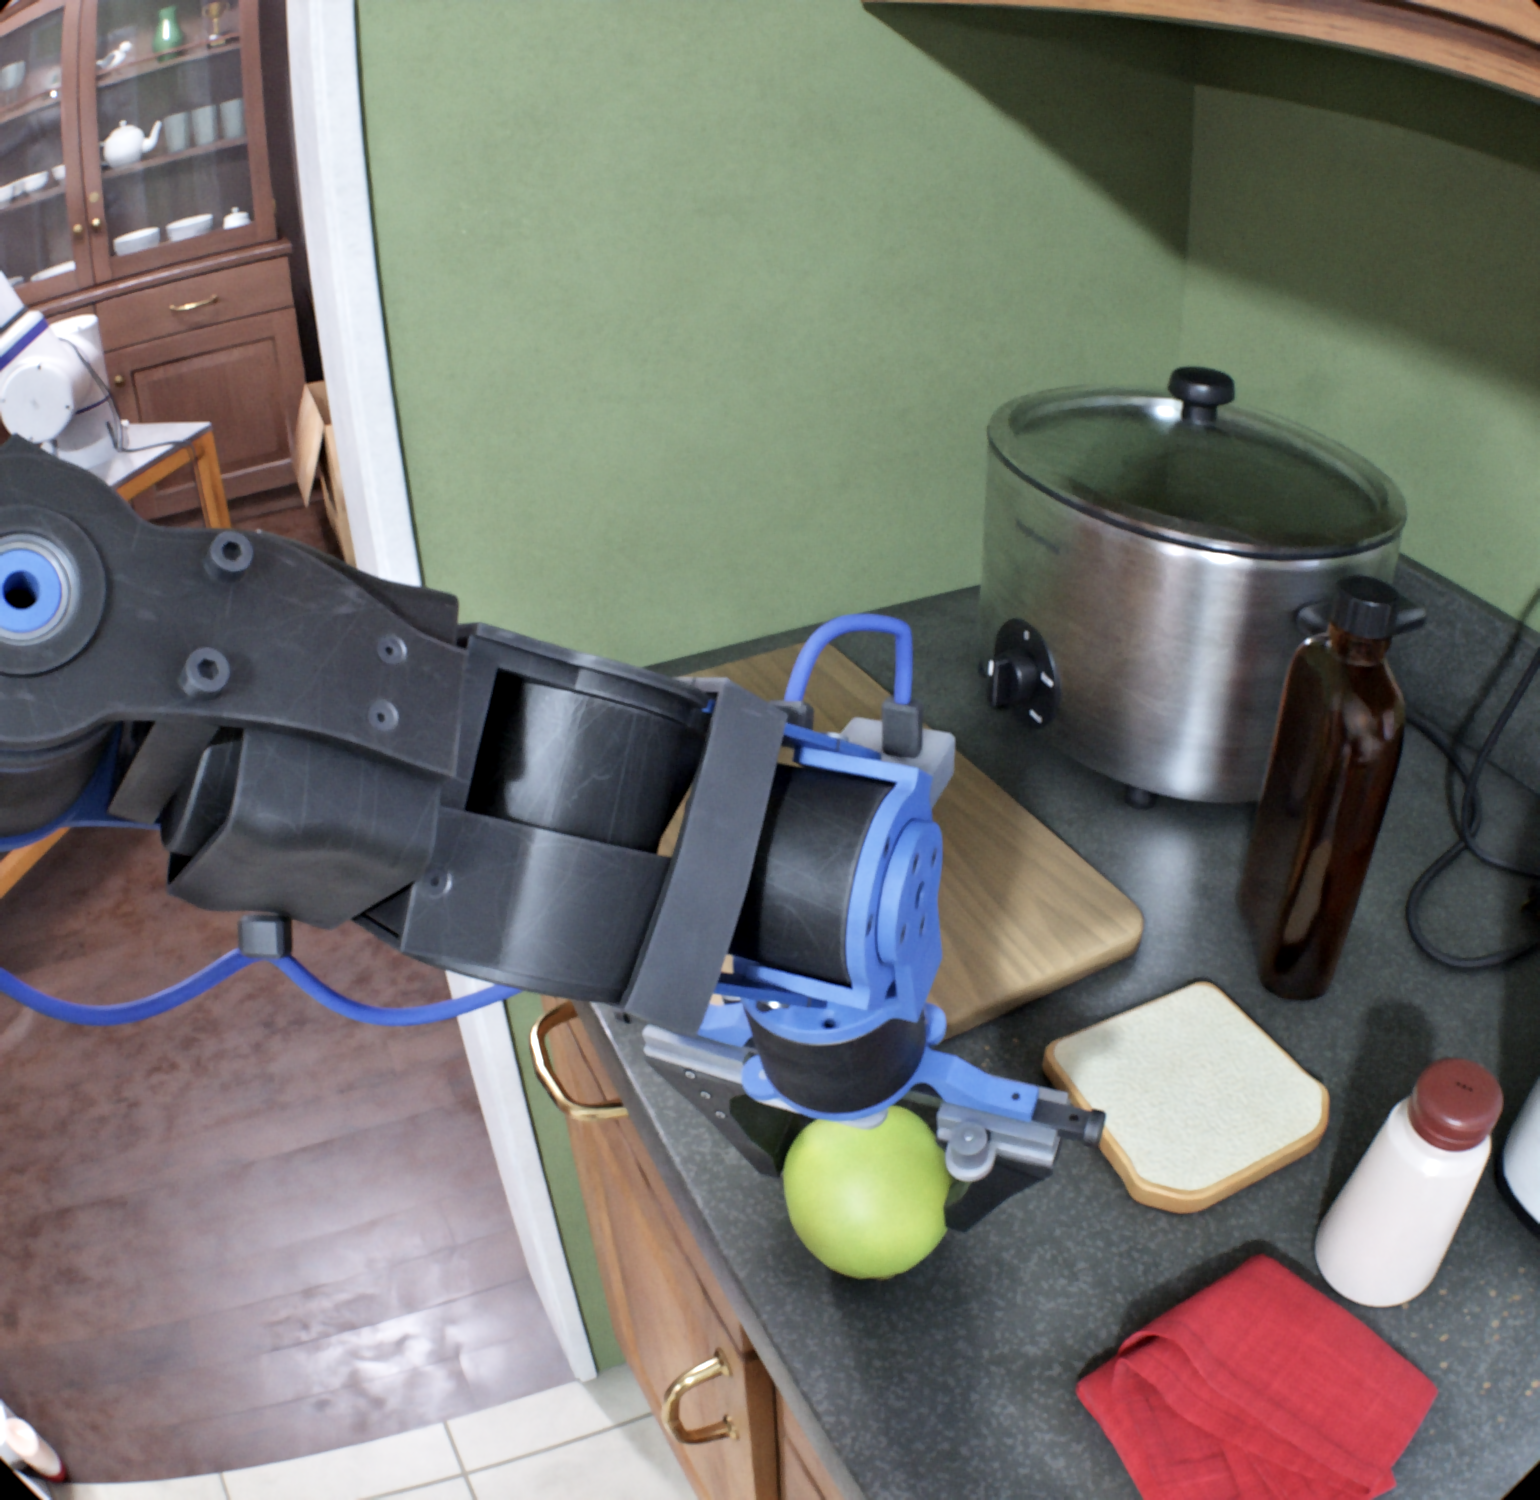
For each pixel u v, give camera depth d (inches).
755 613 37.11
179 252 126.76
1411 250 29.08
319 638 9.33
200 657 8.46
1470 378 28.70
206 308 127.67
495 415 30.72
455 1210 61.76
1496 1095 15.98
